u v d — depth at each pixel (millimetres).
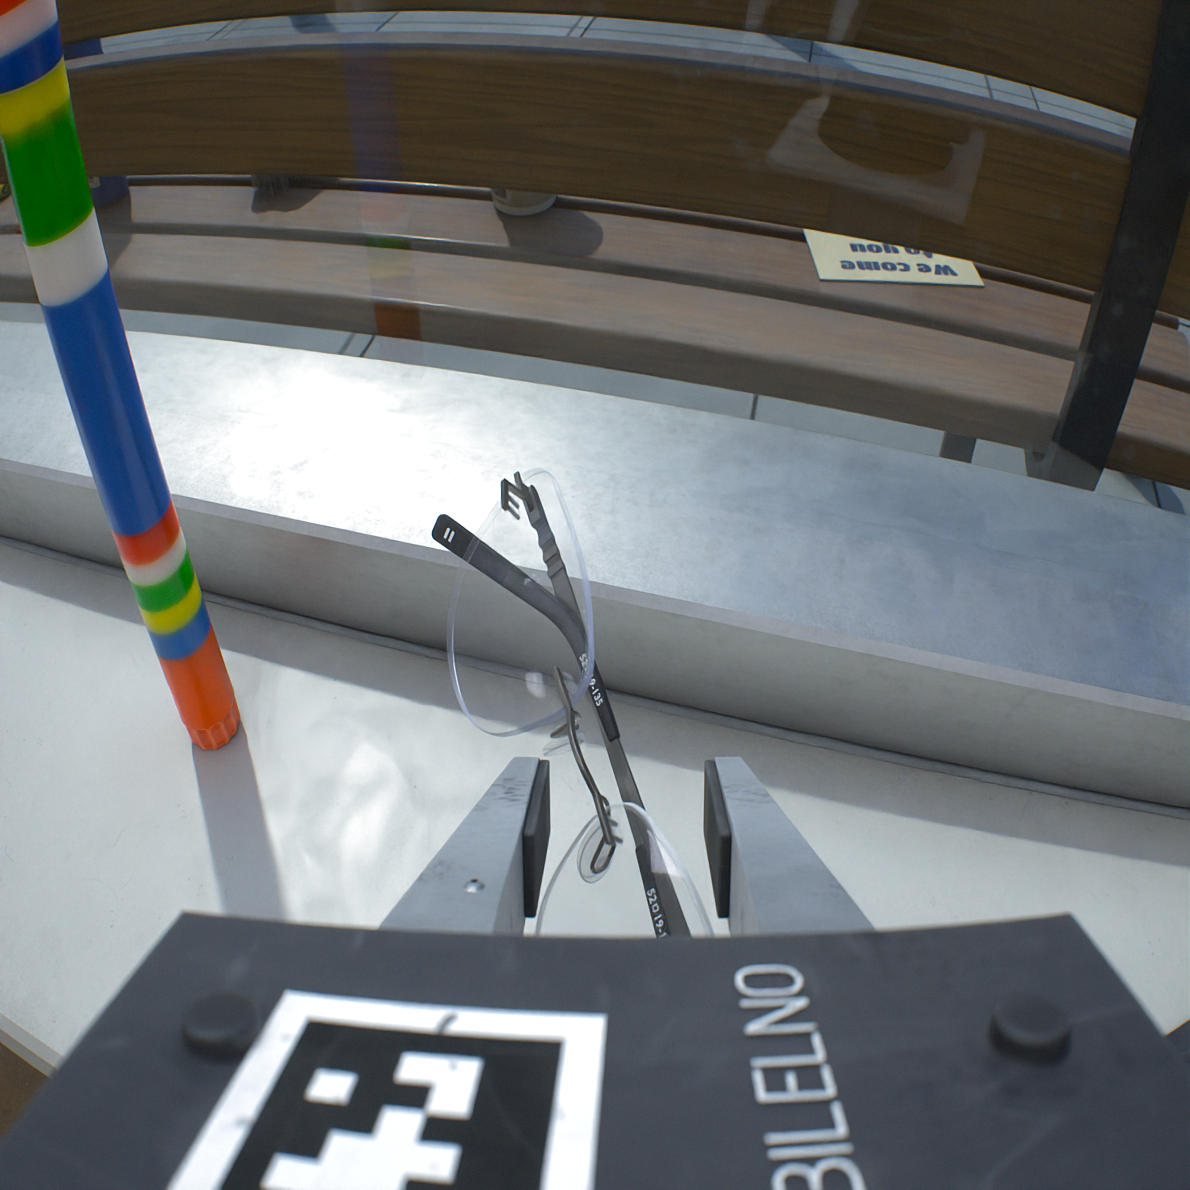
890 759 347
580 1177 50
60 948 298
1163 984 278
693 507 365
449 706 365
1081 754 320
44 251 229
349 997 67
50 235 227
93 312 246
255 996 67
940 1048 60
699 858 322
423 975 71
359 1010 65
